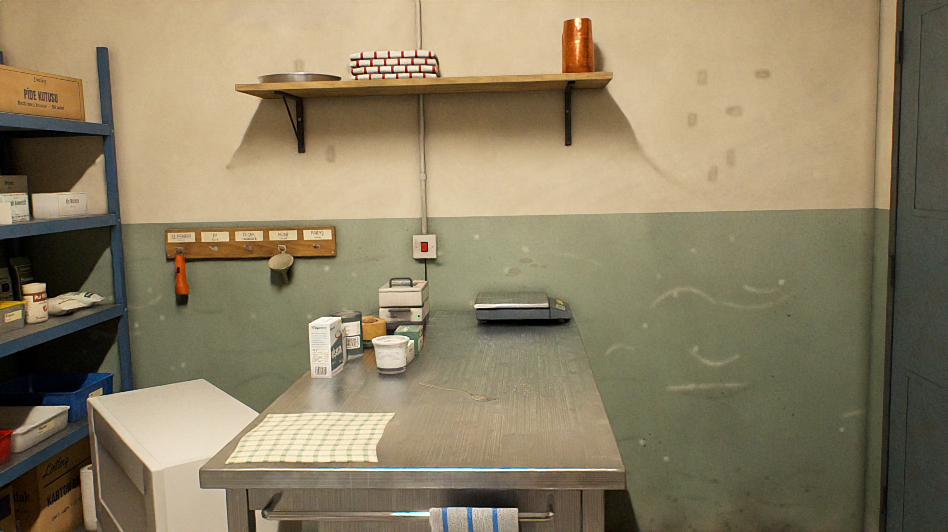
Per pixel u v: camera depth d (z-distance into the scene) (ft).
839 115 9.204
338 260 9.786
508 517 4.316
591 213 9.518
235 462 4.683
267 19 9.512
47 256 10.026
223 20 9.547
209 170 9.765
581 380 6.343
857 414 9.580
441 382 6.388
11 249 9.870
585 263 9.590
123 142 9.796
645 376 9.697
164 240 9.903
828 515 9.742
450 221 9.640
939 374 7.809
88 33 9.673
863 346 9.484
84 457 9.670
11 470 7.690
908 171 8.372
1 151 9.737
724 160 9.347
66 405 9.029
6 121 7.704
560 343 7.728
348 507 4.681
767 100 9.238
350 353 7.345
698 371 9.648
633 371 9.700
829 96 9.188
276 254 9.756
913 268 8.299
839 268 9.400
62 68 9.742
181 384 8.303
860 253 9.364
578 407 5.621
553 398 5.859
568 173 9.483
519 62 9.375
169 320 10.015
